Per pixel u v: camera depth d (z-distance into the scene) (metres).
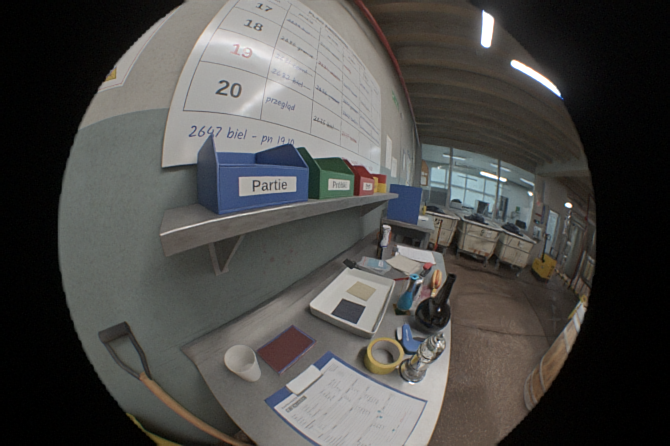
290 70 0.289
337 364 0.320
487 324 1.026
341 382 0.267
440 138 3.307
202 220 0.118
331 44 0.347
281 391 0.230
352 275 0.745
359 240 1.006
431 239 3.006
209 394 0.238
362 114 0.696
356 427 0.145
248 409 0.162
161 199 0.172
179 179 0.195
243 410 0.155
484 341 0.833
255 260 0.396
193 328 0.245
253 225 0.161
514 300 1.153
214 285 0.299
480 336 0.921
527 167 1.602
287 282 0.523
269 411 0.172
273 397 0.210
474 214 2.869
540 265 1.217
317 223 0.598
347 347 0.378
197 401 0.183
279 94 0.303
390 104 1.143
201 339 0.250
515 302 1.103
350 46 0.449
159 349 0.146
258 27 0.130
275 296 0.470
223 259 0.260
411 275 0.470
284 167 0.194
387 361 0.320
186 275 0.237
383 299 0.579
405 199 1.216
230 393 0.187
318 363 0.322
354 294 0.609
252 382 0.237
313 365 0.314
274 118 0.322
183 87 0.115
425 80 1.232
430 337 0.242
